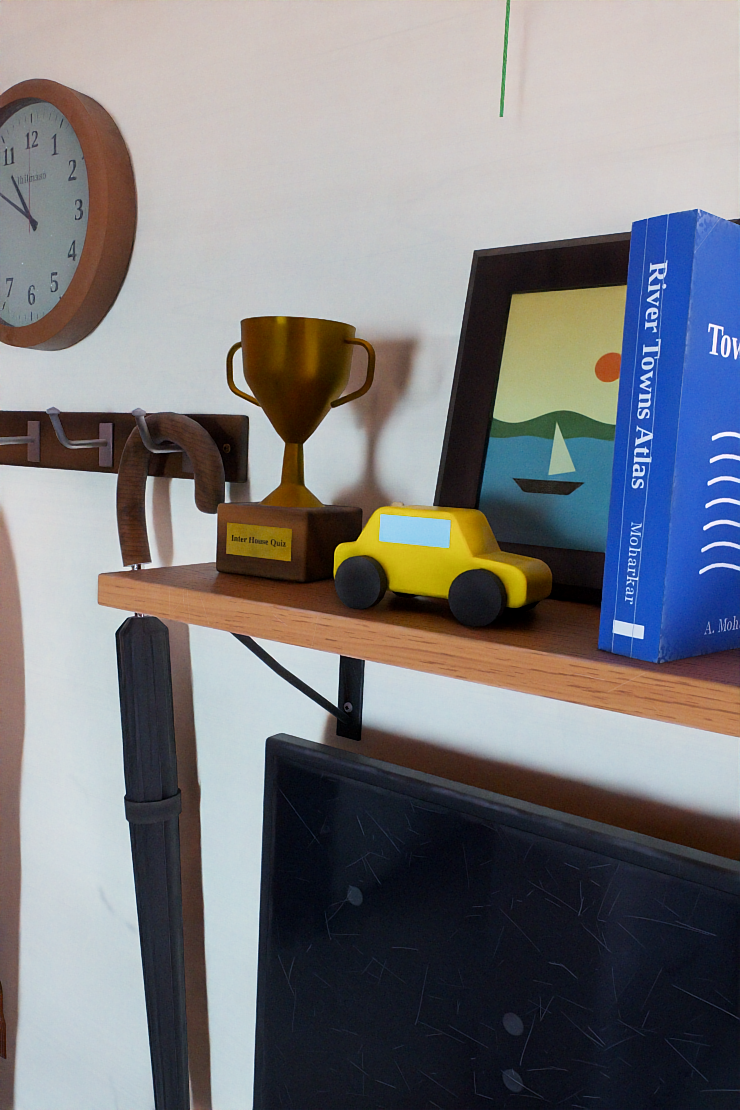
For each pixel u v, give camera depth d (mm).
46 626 894
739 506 384
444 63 596
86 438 820
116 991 870
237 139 705
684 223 341
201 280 738
